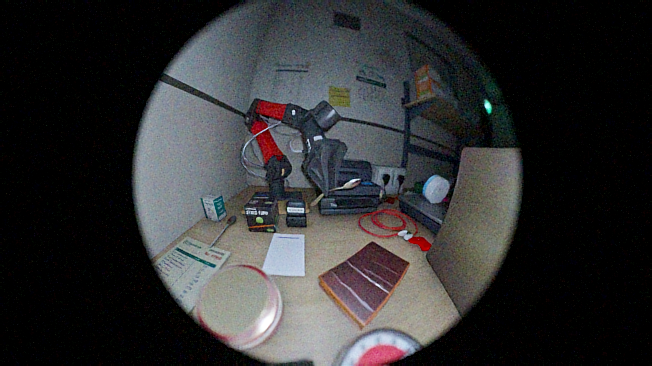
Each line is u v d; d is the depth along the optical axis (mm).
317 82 505
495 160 61
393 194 588
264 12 238
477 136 506
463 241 95
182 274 71
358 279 126
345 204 304
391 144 645
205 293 52
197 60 120
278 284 128
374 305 85
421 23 392
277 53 418
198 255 117
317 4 317
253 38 288
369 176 423
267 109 353
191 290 60
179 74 94
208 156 273
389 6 338
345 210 354
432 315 61
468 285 57
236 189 464
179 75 95
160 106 82
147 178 79
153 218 85
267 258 170
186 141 176
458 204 122
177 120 134
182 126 154
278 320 67
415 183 637
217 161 323
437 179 294
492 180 65
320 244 234
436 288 98
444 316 53
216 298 53
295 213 273
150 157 83
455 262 95
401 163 661
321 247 225
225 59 212
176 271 68
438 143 707
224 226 226
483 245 61
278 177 378
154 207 91
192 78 133
